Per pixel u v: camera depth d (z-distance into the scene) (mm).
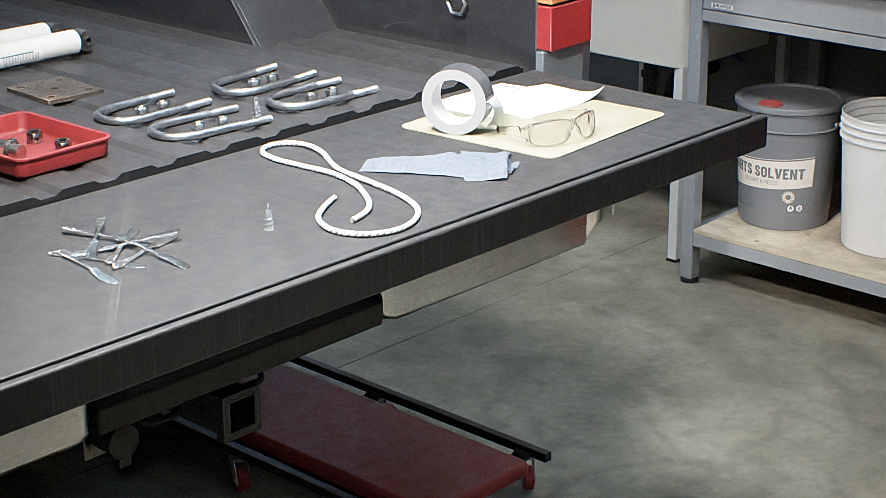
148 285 2206
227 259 2296
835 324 4432
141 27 3663
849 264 4389
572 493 3573
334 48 3462
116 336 2046
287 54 3416
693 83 4536
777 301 4587
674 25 4651
